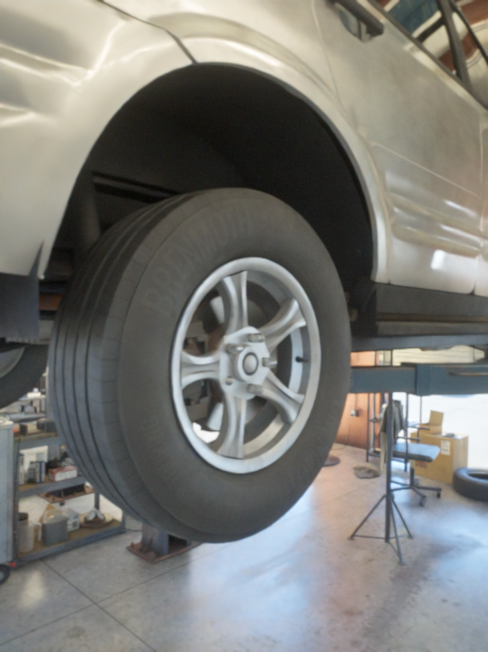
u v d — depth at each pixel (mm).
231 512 961
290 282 1111
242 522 987
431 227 1541
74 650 2759
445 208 1606
